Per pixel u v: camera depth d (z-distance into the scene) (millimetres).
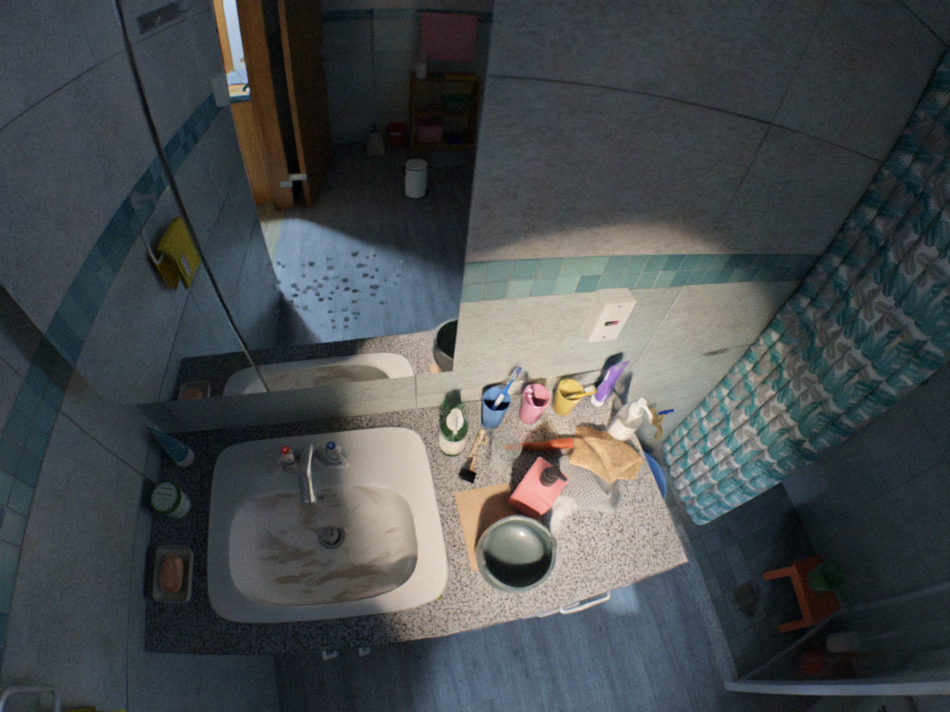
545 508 768
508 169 545
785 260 858
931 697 675
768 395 1103
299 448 882
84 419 567
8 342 398
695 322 983
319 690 1125
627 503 884
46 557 395
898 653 948
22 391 419
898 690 528
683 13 391
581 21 393
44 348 480
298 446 885
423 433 961
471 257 661
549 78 448
